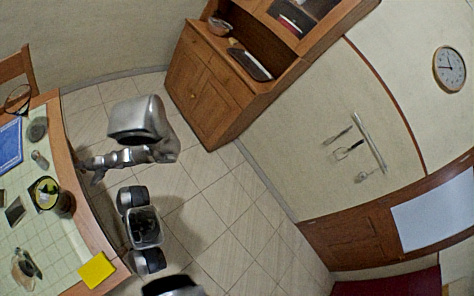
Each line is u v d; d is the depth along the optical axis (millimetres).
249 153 1761
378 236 1123
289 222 1737
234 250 1253
